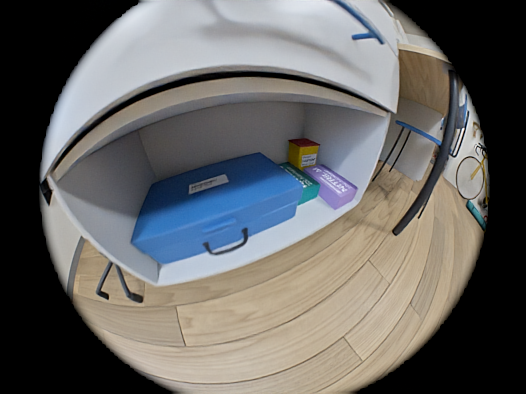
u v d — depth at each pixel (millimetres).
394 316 119
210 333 176
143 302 190
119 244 146
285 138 607
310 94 135
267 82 110
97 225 98
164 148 395
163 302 219
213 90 95
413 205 275
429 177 198
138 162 304
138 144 308
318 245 403
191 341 141
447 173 648
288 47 70
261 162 447
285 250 400
